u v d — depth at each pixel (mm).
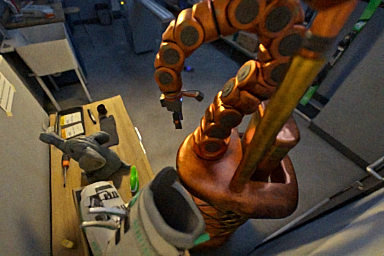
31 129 827
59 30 2241
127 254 369
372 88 1556
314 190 1687
